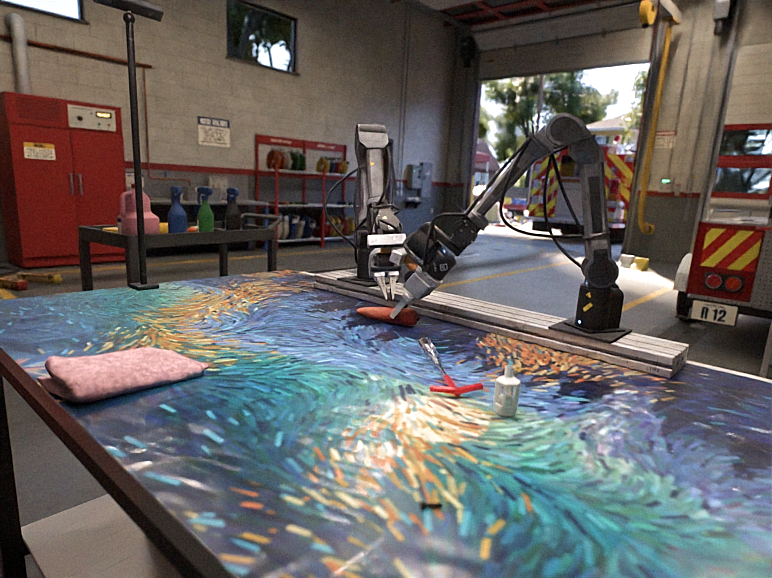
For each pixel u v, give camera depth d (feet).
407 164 37.771
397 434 2.154
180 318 3.739
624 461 2.026
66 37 20.719
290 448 1.997
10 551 4.217
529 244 38.521
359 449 2.016
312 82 30.094
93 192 20.489
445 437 2.149
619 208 38.609
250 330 3.529
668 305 18.784
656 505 1.746
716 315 13.249
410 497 1.721
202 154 25.906
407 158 37.646
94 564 4.002
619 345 3.159
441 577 1.373
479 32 36.253
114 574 3.913
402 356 3.148
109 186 20.887
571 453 2.068
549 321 3.670
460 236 3.477
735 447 2.189
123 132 22.967
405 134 36.993
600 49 32.297
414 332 3.682
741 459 2.089
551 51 34.375
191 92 24.905
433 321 4.013
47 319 3.547
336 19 30.534
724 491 1.851
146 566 4.009
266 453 1.952
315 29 29.559
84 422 2.121
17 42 18.907
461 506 1.686
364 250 4.679
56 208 19.637
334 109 31.698
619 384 2.860
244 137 27.475
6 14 19.191
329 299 4.592
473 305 4.042
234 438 2.052
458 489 1.781
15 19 18.793
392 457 1.969
